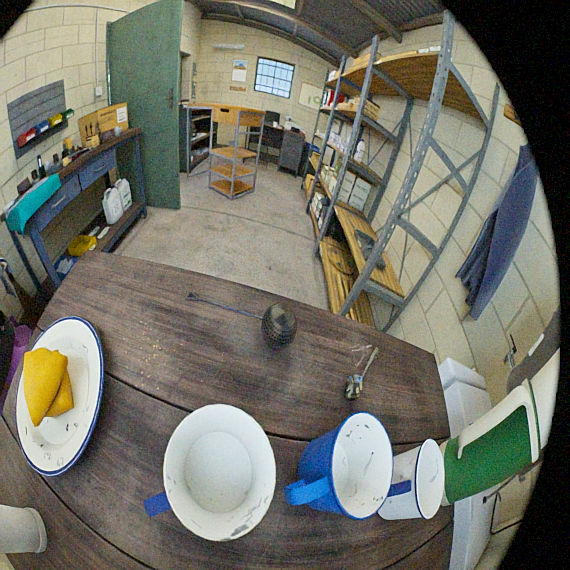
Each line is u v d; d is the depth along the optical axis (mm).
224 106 1541
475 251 307
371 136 1253
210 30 1721
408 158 773
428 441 128
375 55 457
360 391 234
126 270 310
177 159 1584
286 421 215
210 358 247
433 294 656
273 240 1858
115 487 147
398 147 859
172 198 1899
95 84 806
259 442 138
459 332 449
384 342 300
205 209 2041
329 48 1464
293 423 215
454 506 108
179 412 206
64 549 80
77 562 79
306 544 140
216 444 190
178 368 233
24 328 718
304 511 161
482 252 254
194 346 252
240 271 1548
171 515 147
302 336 283
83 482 137
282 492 172
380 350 289
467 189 297
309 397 234
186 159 2541
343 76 1037
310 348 273
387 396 242
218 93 2752
